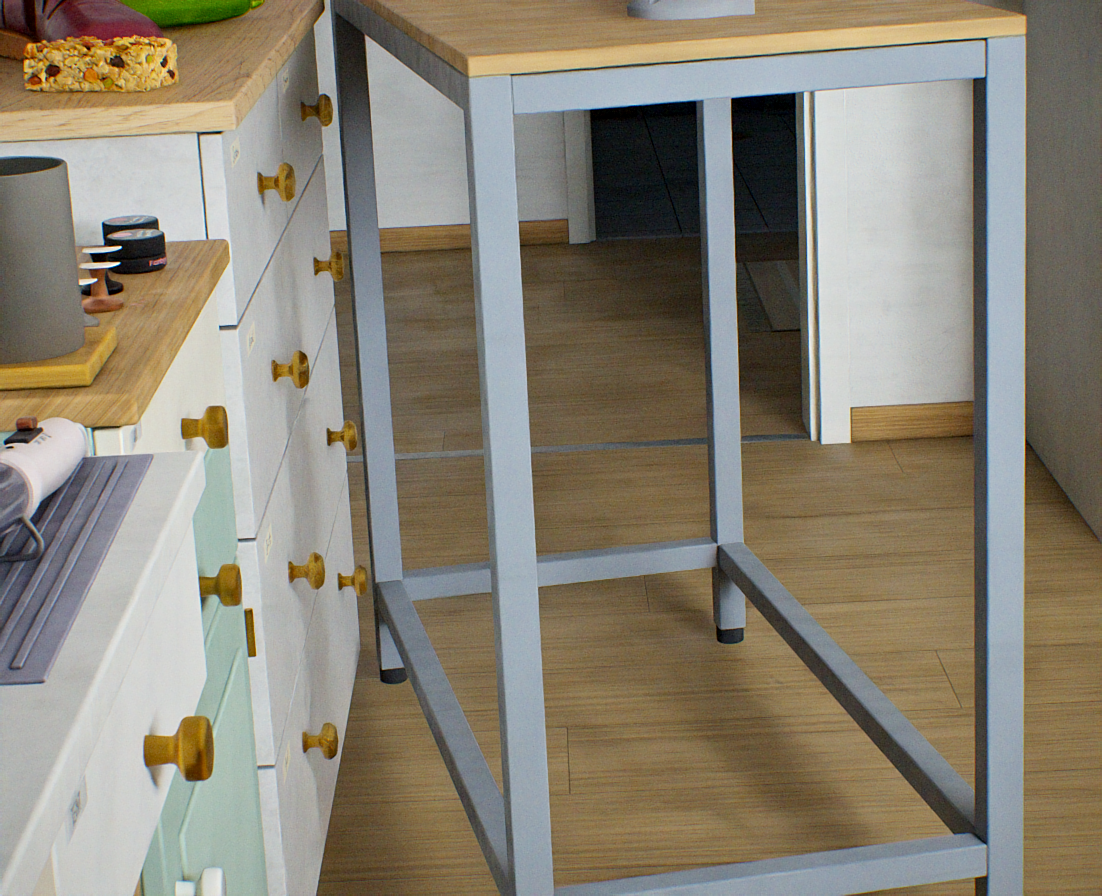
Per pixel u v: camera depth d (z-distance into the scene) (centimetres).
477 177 199.1
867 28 202.2
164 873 154.7
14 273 146.5
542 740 212.9
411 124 567.5
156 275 178.3
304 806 228.9
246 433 200.3
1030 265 387.8
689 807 268.4
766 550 351.3
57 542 116.6
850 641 314.6
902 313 397.4
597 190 639.9
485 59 196.8
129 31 211.1
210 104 192.3
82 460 130.7
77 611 107.5
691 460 396.9
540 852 215.6
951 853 223.7
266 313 218.2
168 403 164.9
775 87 202.1
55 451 120.9
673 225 588.6
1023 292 210.7
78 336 150.6
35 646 103.3
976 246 211.5
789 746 283.1
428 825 267.4
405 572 307.2
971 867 224.4
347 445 268.7
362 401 298.1
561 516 371.7
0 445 146.7
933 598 328.4
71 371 146.8
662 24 212.0
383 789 277.3
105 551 115.4
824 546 351.7
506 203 200.1
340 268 263.5
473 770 246.6
